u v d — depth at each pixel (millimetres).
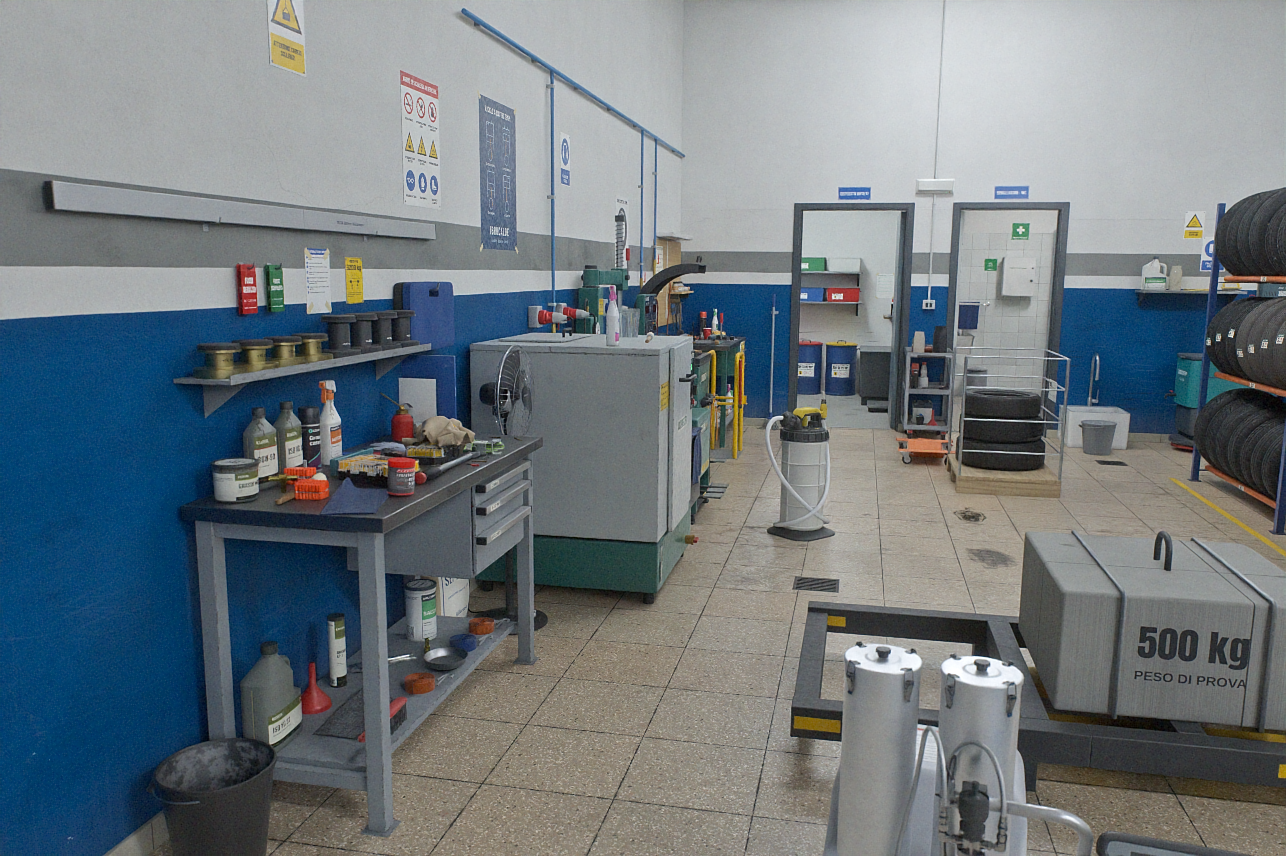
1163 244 8854
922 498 6748
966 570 5117
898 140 9177
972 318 12202
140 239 2472
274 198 3025
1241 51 8498
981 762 1941
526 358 4248
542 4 5391
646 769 3041
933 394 9463
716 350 8489
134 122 2435
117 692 2460
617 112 6936
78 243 2277
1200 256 8807
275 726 2770
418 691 3182
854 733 2030
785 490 5726
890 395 10104
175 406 2625
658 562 4501
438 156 4163
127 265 2432
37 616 2208
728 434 9327
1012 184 9034
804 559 5285
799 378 12420
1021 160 8988
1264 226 6245
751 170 9491
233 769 2640
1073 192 8940
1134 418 9127
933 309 9344
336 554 3480
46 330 2198
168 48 2541
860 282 12492
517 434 4524
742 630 4229
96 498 2365
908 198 9237
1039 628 3295
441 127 4184
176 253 2604
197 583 2745
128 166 2421
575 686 3643
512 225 5076
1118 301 9002
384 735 2649
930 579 4960
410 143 3903
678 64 9256
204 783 2614
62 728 2292
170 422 2609
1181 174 8738
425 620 3621
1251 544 5668
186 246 2641
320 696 3063
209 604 2683
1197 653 2913
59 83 2205
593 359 4396
